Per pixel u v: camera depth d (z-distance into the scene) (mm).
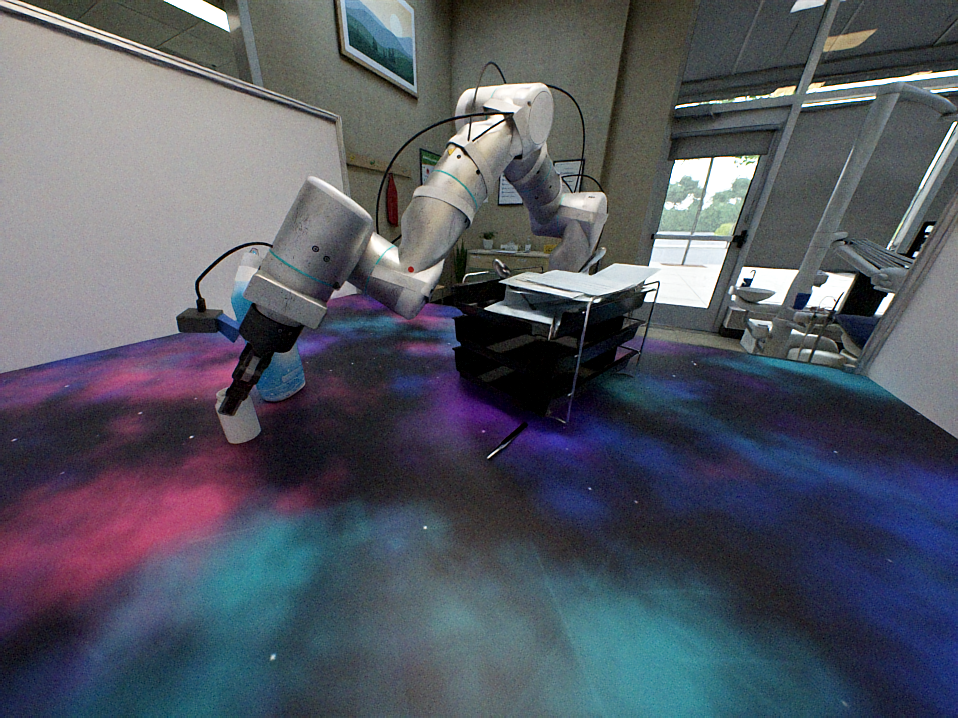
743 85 3554
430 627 271
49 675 237
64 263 748
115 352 823
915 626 275
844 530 364
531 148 559
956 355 561
